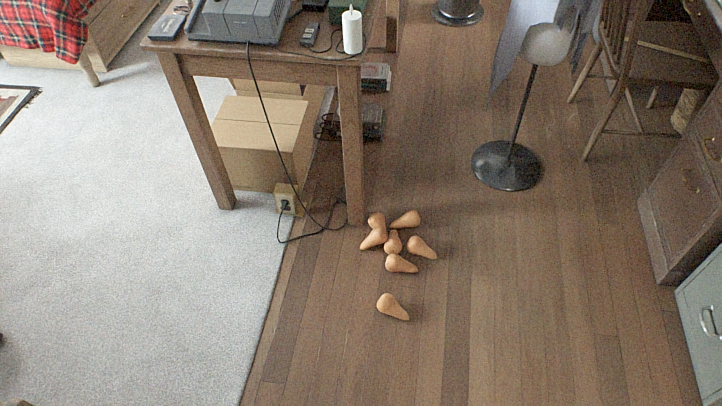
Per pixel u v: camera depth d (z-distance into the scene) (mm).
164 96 2478
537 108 2356
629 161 2124
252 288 1770
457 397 1515
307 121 2031
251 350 1622
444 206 1992
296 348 1629
